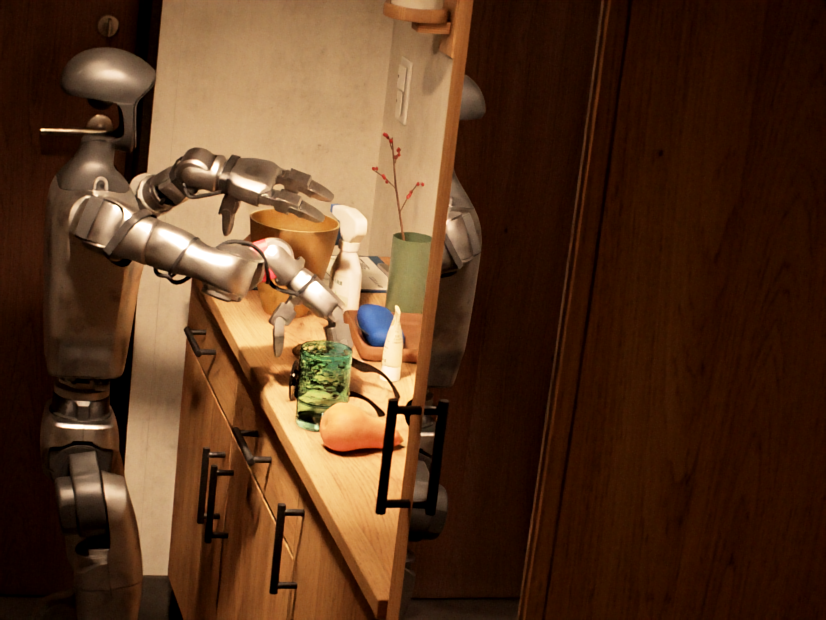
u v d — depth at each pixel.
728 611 1.977
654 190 1.823
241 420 3.309
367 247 4.113
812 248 1.880
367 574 2.477
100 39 3.946
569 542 1.910
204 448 3.420
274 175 3.222
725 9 1.787
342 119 4.020
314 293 3.027
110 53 2.975
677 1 1.774
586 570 1.923
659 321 1.863
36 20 3.903
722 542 1.951
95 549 3.070
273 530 3.052
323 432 2.852
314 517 2.801
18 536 4.213
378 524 2.632
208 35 3.905
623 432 1.889
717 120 1.818
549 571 1.921
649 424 1.893
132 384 4.079
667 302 1.860
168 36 3.886
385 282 3.705
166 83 3.913
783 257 1.875
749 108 1.822
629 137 1.802
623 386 1.874
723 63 1.802
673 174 1.823
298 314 3.446
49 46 3.925
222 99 3.950
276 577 2.876
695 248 1.850
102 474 3.061
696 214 1.840
